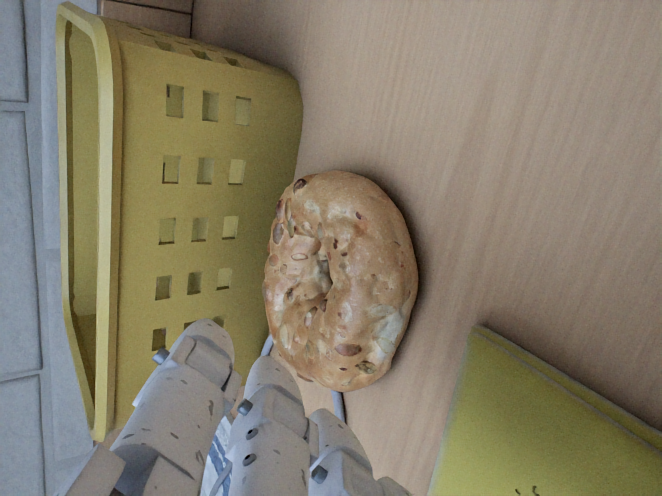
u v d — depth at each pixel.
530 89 0.146
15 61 0.347
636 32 0.121
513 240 0.153
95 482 0.055
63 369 0.461
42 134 0.375
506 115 0.153
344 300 0.181
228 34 0.321
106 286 0.227
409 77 0.187
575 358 0.139
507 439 0.146
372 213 0.180
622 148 0.126
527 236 0.149
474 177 0.164
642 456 0.115
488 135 0.159
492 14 0.155
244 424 0.104
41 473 0.495
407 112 0.189
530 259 0.149
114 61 0.195
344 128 0.223
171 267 0.244
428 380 0.188
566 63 0.136
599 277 0.132
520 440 0.142
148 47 0.210
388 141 0.199
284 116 0.246
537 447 0.138
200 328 0.116
